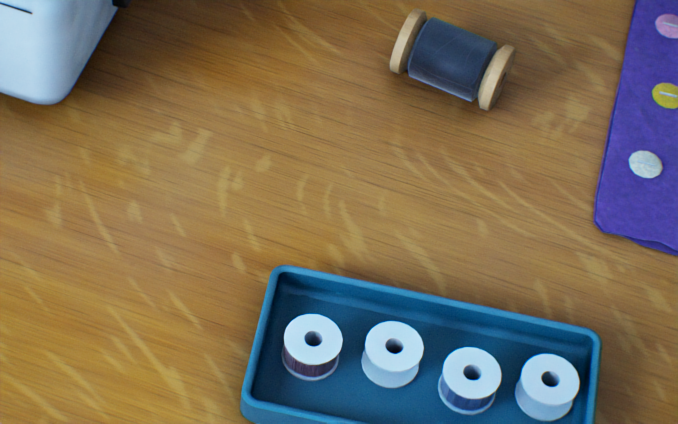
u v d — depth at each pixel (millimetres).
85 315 607
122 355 599
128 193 640
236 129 664
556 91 691
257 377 593
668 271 643
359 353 604
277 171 653
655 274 642
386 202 650
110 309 609
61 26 615
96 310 608
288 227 638
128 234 629
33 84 636
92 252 623
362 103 678
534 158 670
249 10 701
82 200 636
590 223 653
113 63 677
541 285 634
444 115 678
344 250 635
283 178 652
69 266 618
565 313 628
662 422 604
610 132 679
